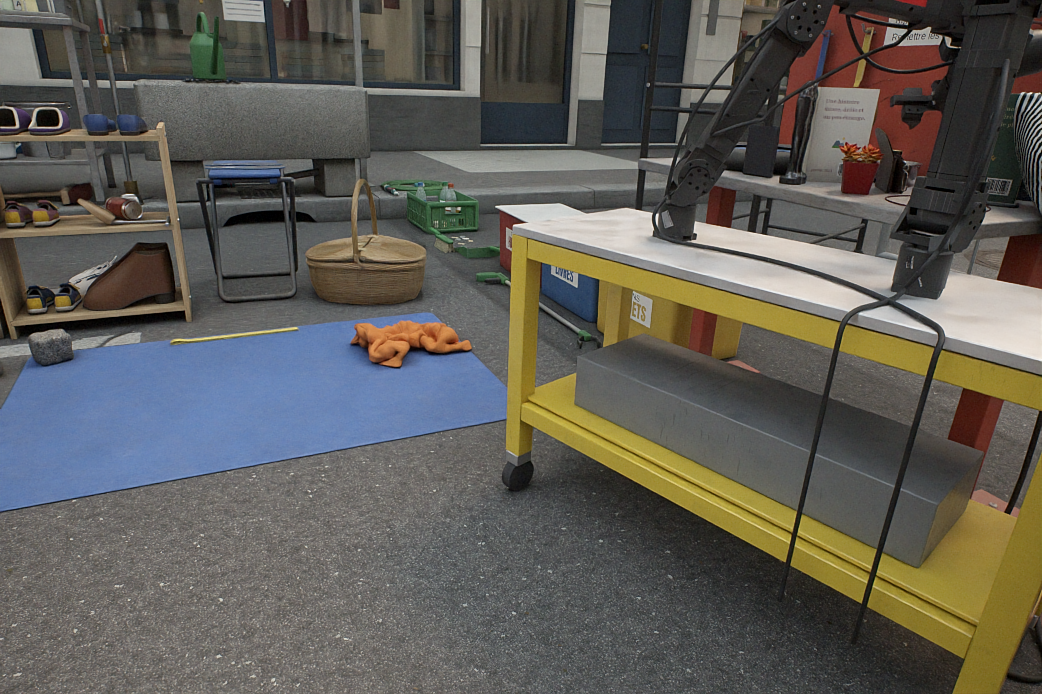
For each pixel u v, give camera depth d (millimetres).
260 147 3588
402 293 2481
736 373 1189
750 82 1023
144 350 1996
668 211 1104
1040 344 708
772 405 1074
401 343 1957
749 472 1022
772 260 993
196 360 1941
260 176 2311
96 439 1513
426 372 1918
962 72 797
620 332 1454
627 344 1304
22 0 3156
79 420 1591
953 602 814
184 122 3403
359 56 4028
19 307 2123
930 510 839
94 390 1740
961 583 846
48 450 1463
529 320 1245
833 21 1628
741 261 1003
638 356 1248
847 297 846
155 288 2204
